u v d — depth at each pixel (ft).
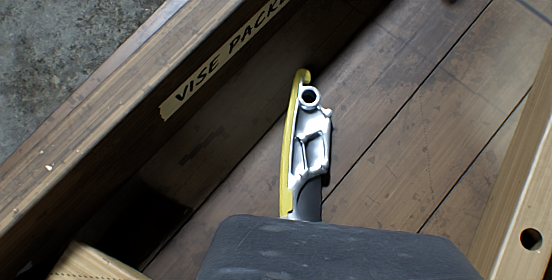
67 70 4.014
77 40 4.071
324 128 0.911
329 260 0.208
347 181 0.915
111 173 0.825
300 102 0.916
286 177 0.882
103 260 0.774
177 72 0.757
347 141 0.932
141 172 0.914
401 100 0.950
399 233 0.248
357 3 0.993
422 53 0.972
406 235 0.246
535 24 0.988
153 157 0.920
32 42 4.062
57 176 0.705
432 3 0.995
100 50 4.055
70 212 0.806
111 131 0.723
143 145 0.849
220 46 0.814
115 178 0.853
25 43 4.060
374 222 0.900
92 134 0.719
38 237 0.777
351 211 0.904
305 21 0.983
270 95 0.949
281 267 0.197
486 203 0.910
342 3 0.993
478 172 0.922
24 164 0.708
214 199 0.905
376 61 0.967
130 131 0.771
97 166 0.766
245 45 0.895
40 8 4.128
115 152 0.782
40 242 0.796
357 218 0.901
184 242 0.888
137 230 0.891
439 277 0.203
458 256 0.228
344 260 0.209
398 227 0.898
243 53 0.914
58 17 4.113
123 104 0.729
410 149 0.930
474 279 0.205
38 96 3.964
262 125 0.936
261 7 0.834
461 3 0.996
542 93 0.883
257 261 0.200
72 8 4.132
